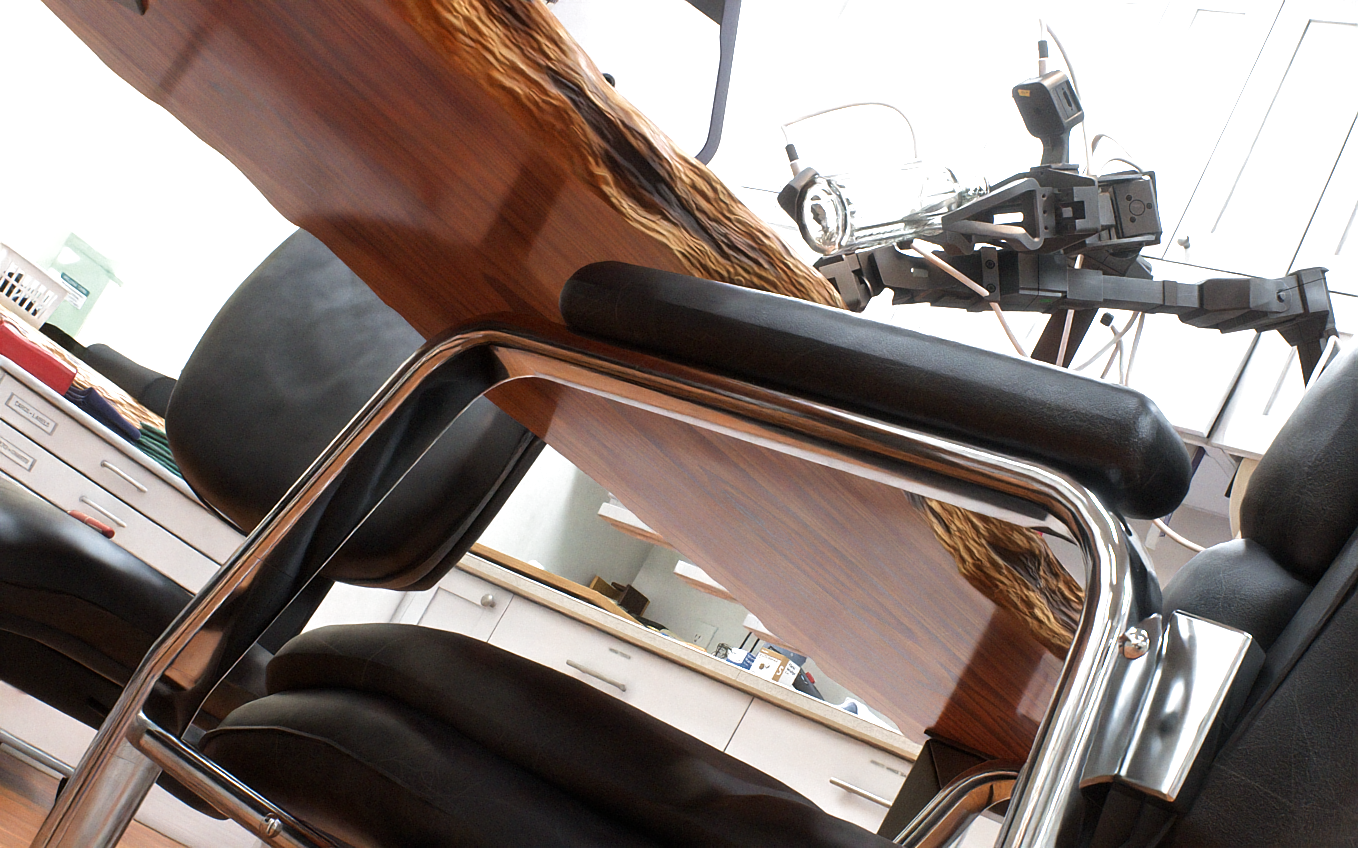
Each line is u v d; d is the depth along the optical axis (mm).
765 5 4947
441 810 883
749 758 3684
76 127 3810
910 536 1241
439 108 950
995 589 1275
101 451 3339
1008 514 753
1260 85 4132
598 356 893
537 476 4729
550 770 895
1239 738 683
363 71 958
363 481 977
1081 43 4535
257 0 941
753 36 4940
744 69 4940
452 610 4399
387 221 1206
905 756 3458
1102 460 707
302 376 1822
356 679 999
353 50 936
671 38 1042
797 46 5054
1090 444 709
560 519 4807
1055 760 656
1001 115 4555
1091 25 4547
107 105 3849
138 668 969
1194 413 3760
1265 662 699
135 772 967
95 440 3326
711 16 1071
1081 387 724
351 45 931
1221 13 4321
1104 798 675
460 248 1174
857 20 5048
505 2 870
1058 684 672
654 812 847
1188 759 672
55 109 3769
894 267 1555
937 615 1416
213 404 1840
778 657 3782
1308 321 1657
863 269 1563
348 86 994
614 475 1568
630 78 1032
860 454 786
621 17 1032
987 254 1572
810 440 807
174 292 4045
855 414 789
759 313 835
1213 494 3998
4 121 3695
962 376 755
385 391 969
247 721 995
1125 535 694
